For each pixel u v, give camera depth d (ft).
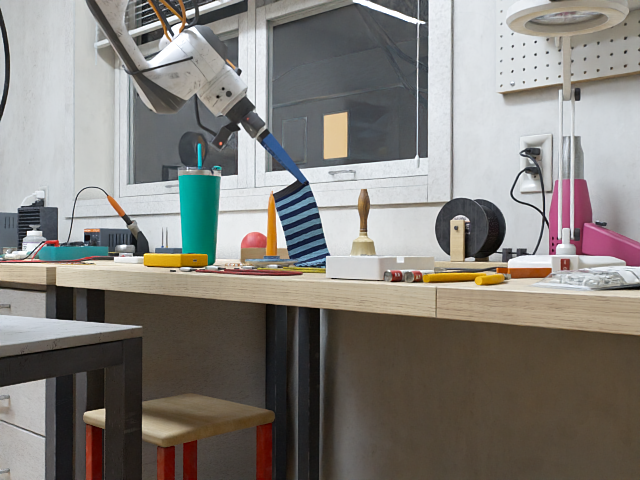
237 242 7.086
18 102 10.245
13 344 3.128
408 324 5.712
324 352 6.311
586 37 4.678
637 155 4.538
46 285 5.000
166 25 4.613
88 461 4.467
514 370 5.099
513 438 5.103
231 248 7.146
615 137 4.629
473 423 5.318
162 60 4.456
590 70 4.660
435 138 5.513
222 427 4.228
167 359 5.708
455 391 5.422
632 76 4.559
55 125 9.527
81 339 3.438
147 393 5.580
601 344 4.687
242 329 6.247
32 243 7.509
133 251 7.450
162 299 5.673
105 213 8.649
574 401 4.807
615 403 4.626
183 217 5.057
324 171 7.070
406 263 3.193
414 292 2.807
